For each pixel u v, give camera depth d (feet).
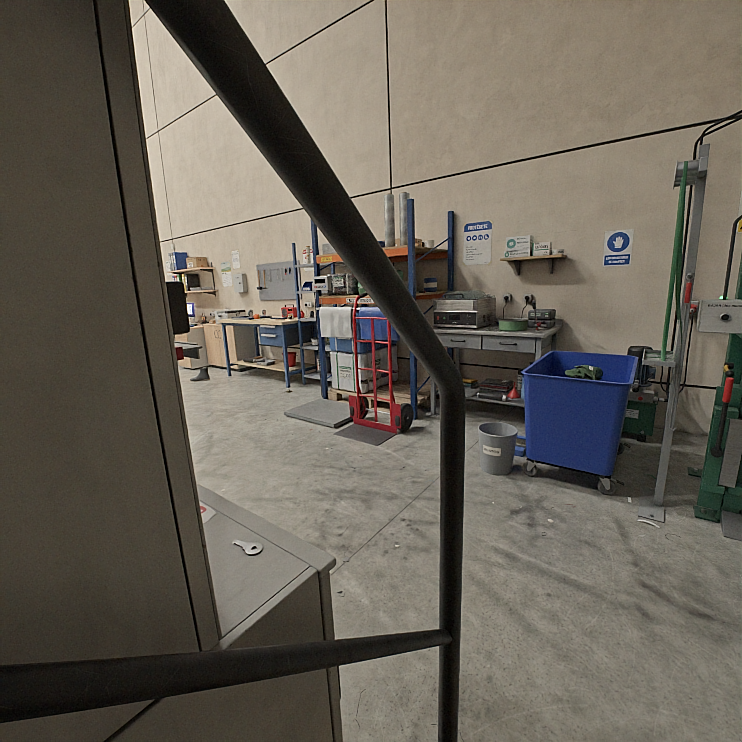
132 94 0.767
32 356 0.678
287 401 14.762
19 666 0.586
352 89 14.406
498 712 3.743
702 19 8.433
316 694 1.450
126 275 0.790
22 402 0.673
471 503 7.443
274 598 1.260
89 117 0.708
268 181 18.151
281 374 19.502
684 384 9.435
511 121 11.340
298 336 17.163
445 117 12.506
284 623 1.271
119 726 0.859
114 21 0.726
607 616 4.771
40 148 0.655
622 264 10.381
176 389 0.908
